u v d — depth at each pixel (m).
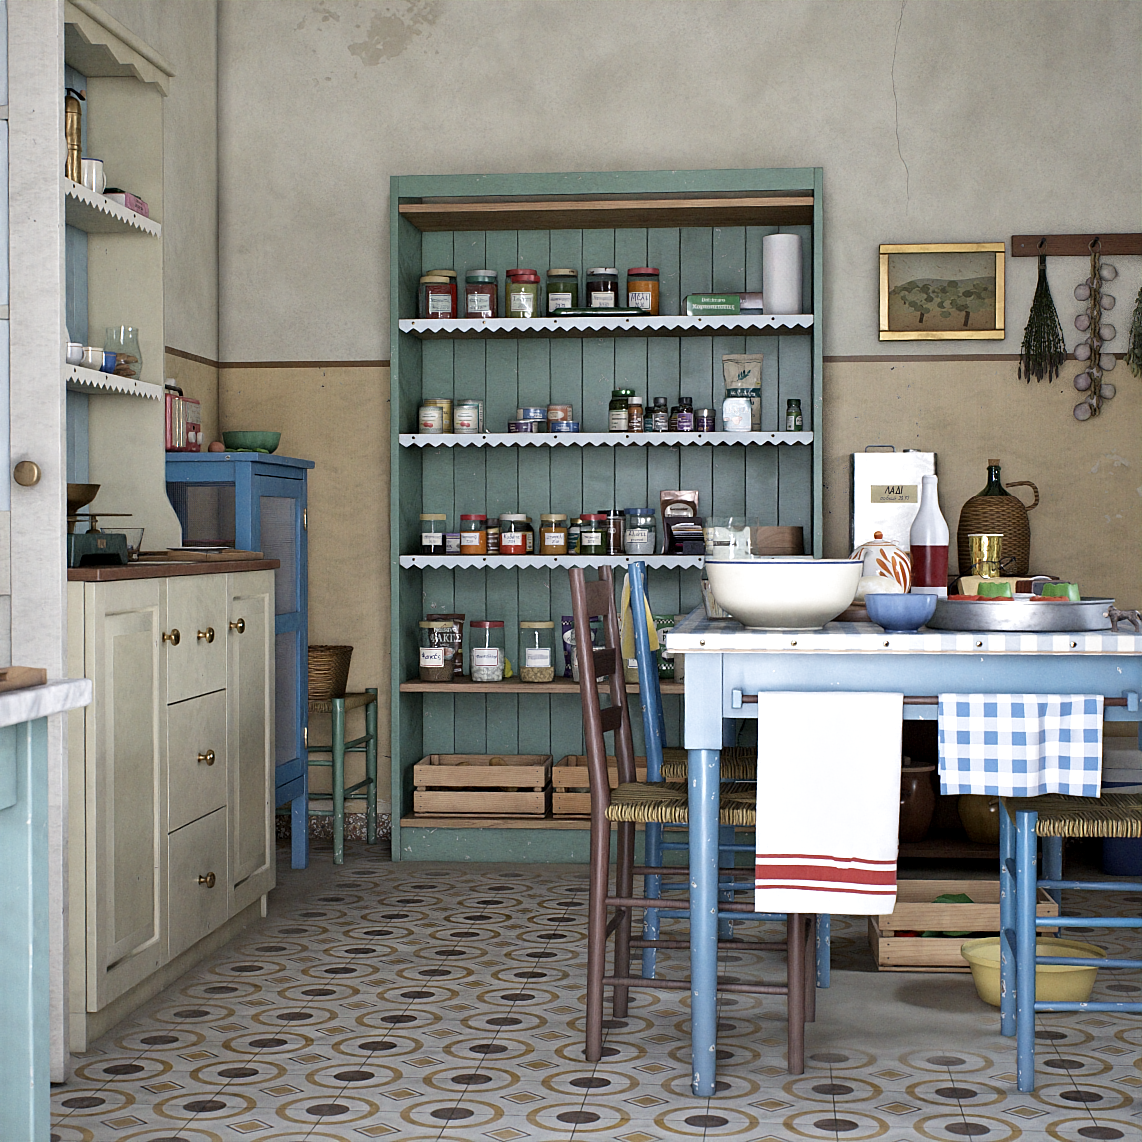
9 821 2.171
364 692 6.041
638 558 5.559
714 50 5.897
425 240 5.975
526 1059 3.521
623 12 5.923
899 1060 3.510
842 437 5.877
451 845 5.645
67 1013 3.365
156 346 4.829
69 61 4.676
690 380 5.899
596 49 5.933
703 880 3.276
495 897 5.088
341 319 6.028
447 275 5.832
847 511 5.879
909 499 5.585
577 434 5.571
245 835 4.568
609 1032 3.711
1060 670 3.222
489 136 5.972
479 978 4.162
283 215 6.042
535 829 5.619
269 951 4.433
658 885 4.119
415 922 4.762
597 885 3.495
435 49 5.984
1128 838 5.390
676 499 5.840
